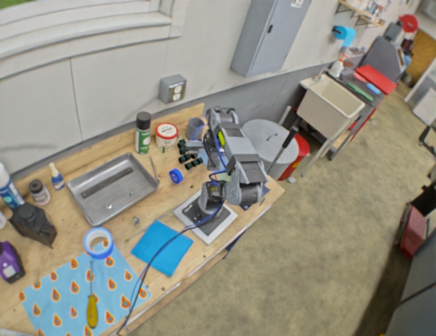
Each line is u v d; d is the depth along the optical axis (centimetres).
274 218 217.0
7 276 55.3
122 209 83.8
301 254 199.8
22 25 48.4
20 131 64.0
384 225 249.7
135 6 71.3
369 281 197.2
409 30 343.6
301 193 245.8
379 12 204.7
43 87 61.5
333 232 224.1
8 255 57.3
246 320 154.0
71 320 59.1
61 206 81.3
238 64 120.7
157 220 89.2
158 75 94.8
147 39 76.8
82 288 66.4
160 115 113.6
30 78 56.2
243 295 165.5
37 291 60.5
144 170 98.2
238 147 63.5
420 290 114.4
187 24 85.7
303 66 195.7
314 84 220.1
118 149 105.2
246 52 114.0
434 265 117.8
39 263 66.2
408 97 591.1
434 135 516.5
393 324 114.9
